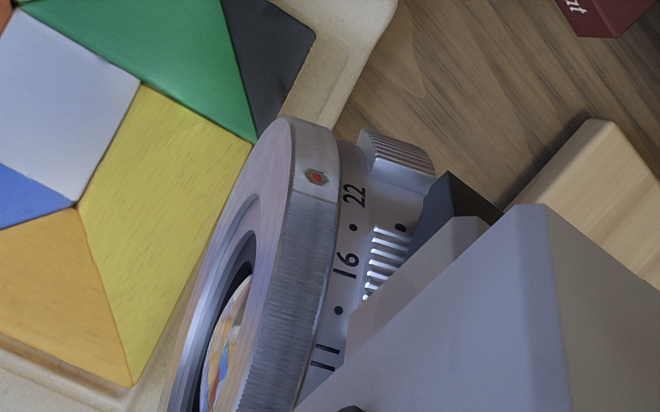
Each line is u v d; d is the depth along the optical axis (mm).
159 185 374
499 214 156
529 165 462
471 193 154
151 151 372
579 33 405
